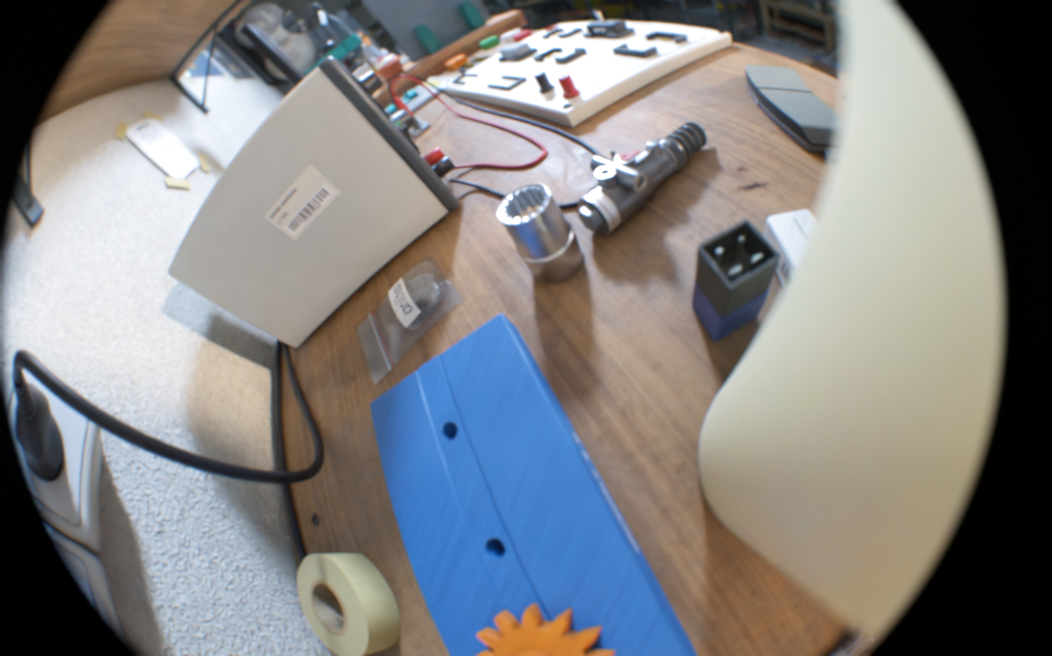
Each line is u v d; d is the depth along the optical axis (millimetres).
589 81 226
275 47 317
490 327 141
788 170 119
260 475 97
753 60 171
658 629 53
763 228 117
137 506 65
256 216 160
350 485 159
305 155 152
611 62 233
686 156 148
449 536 102
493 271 186
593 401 124
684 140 142
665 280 133
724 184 138
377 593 106
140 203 165
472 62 508
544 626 65
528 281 170
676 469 95
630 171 131
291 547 158
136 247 152
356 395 192
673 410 106
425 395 140
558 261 145
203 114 335
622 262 148
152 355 141
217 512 125
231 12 222
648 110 196
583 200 149
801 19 1128
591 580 73
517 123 270
